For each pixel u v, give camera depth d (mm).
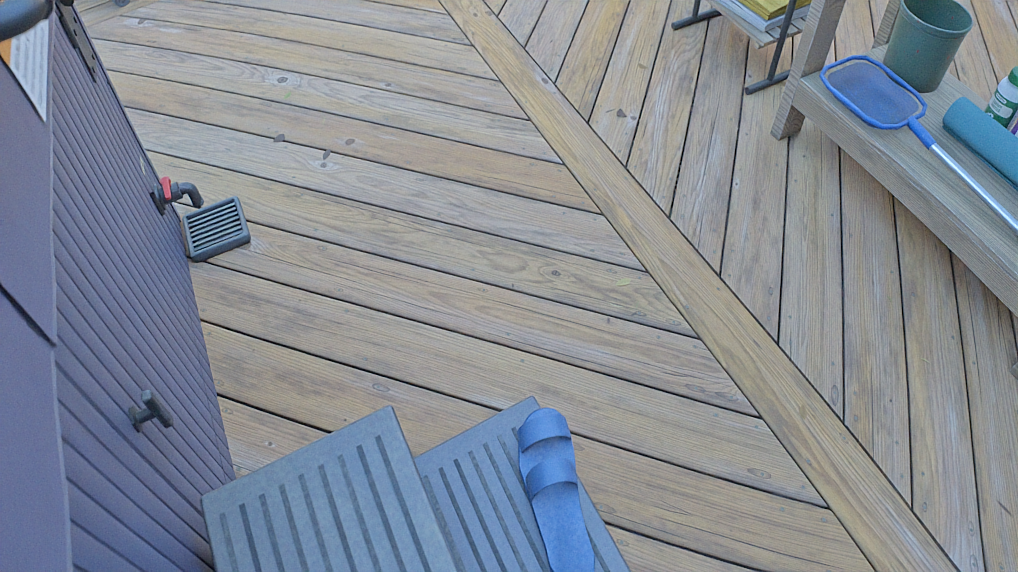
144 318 1020
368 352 1416
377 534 817
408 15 2235
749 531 1173
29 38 765
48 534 435
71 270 763
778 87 1965
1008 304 1306
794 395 1338
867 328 1434
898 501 1194
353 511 835
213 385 1342
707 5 2249
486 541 990
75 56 1106
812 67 1655
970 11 2263
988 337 1410
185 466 945
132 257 1076
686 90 1961
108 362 785
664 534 1174
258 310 1489
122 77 2063
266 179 1762
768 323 1447
